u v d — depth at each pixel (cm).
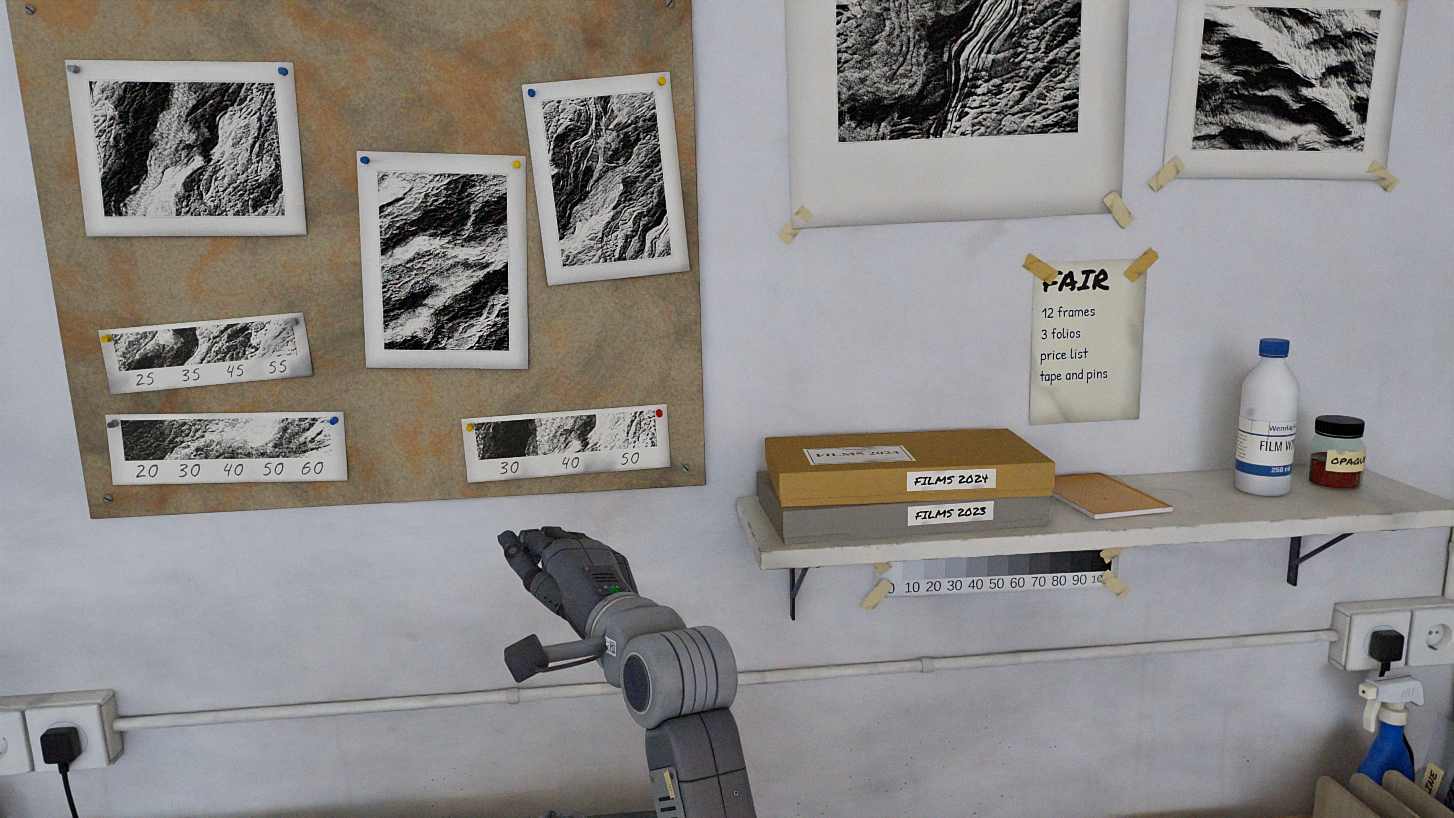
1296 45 128.0
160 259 118.3
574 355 125.6
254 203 117.8
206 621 129.3
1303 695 148.4
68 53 112.9
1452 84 131.5
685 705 72.3
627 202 122.2
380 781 136.3
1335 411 139.4
